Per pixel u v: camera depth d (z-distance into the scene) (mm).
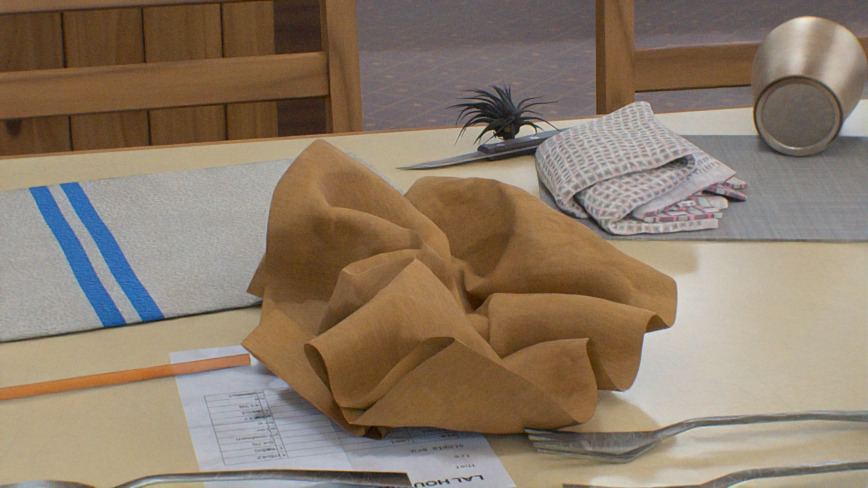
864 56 1164
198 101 1577
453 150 1149
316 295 798
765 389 769
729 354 808
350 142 1169
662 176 986
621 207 970
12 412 746
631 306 759
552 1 5549
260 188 1046
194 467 695
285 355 728
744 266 927
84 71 1542
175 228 974
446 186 847
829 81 1101
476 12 5374
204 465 696
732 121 1222
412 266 726
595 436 708
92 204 1013
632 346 753
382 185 801
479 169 1106
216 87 1580
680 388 770
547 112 4169
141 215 997
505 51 4829
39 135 2973
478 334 720
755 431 727
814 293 887
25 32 2906
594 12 5372
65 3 1526
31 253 933
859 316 856
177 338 828
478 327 775
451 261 844
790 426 732
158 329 839
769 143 1127
